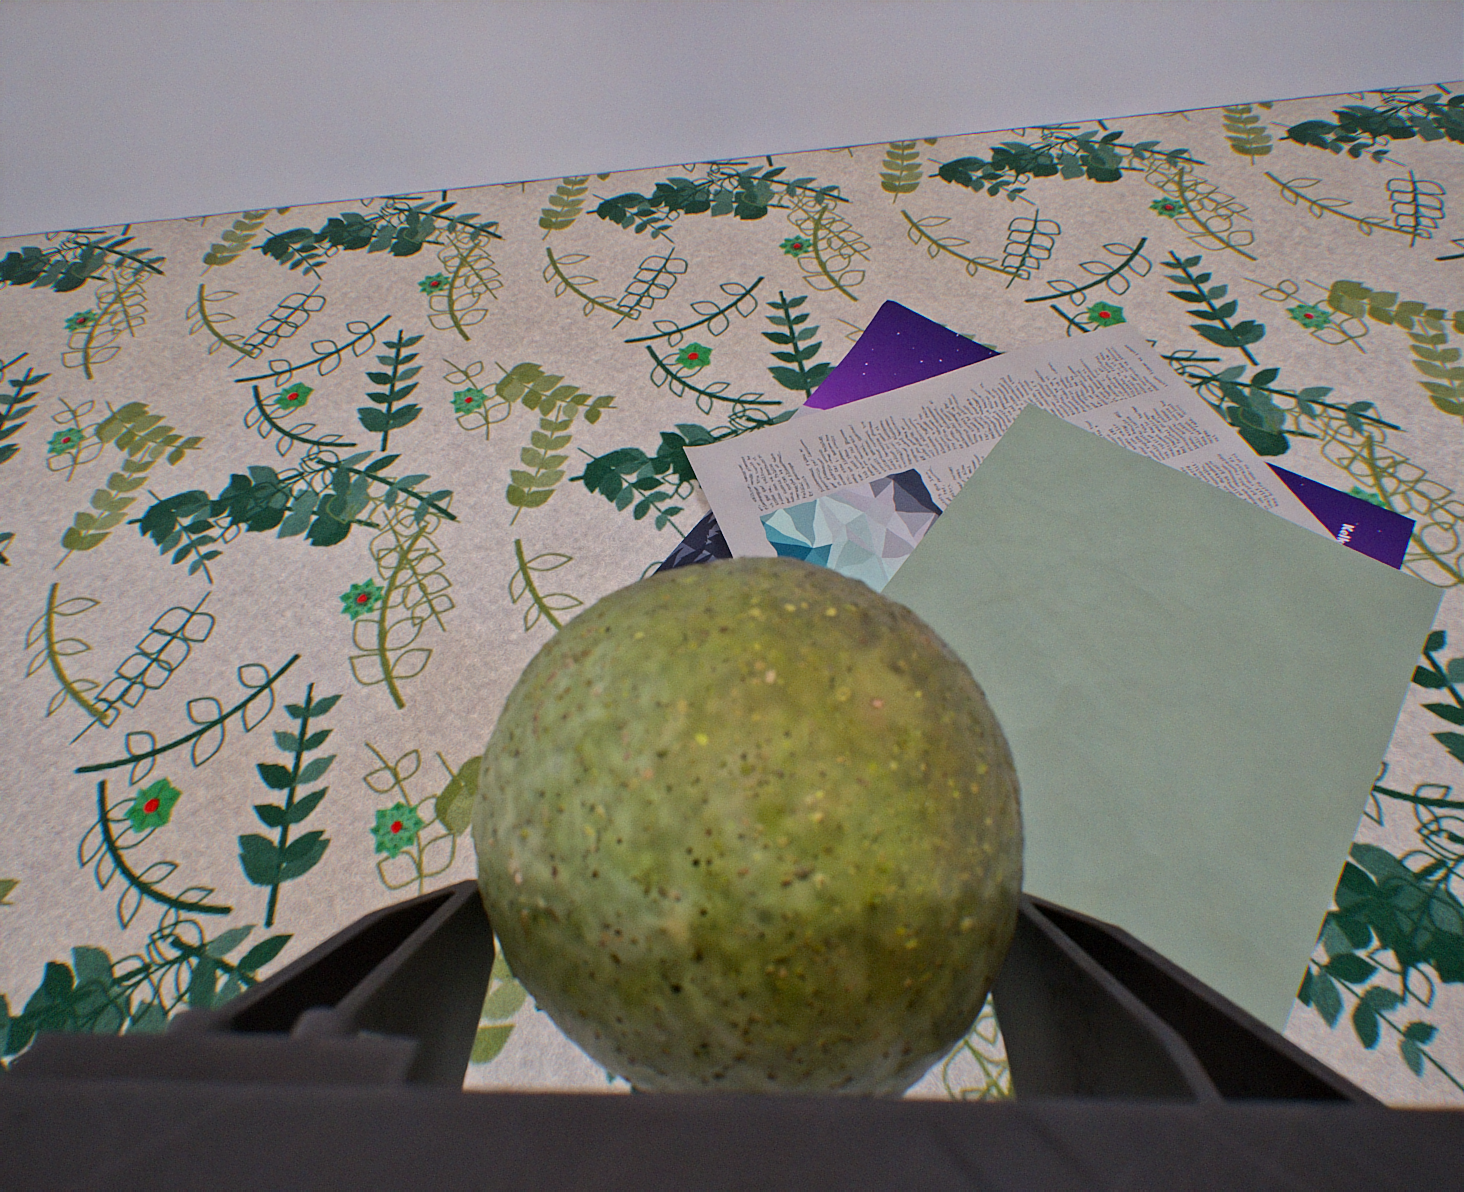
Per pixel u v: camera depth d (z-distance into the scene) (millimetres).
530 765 79
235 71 504
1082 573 359
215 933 302
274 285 533
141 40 485
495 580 384
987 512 382
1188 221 498
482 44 500
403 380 470
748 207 542
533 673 90
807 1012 67
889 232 515
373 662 364
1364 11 518
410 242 549
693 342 470
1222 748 312
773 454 415
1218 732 315
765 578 85
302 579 394
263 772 338
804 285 491
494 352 478
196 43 488
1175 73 545
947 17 504
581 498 409
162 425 464
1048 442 404
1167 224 498
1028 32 515
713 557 382
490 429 442
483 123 542
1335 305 447
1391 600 341
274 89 515
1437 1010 260
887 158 563
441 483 422
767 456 414
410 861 312
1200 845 293
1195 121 560
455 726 343
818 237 518
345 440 446
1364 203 495
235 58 497
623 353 469
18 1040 287
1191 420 406
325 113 530
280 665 367
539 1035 275
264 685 361
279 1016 81
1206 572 355
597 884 70
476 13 485
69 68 496
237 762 341
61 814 334
